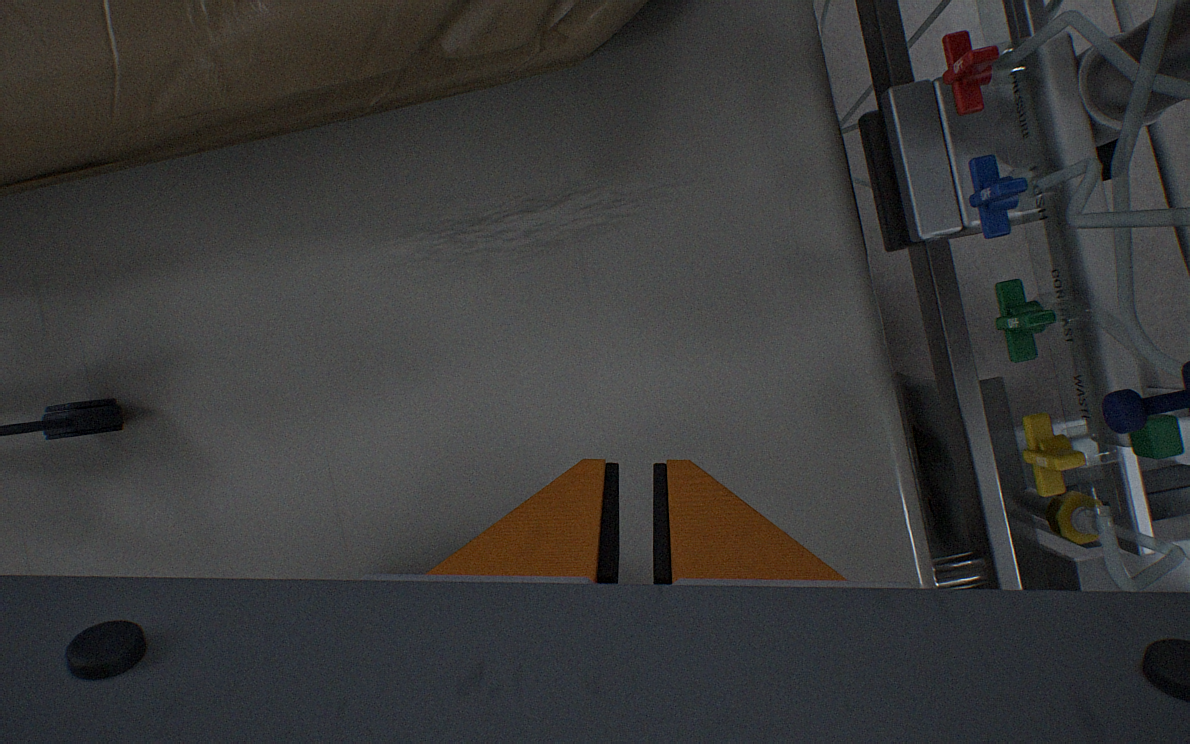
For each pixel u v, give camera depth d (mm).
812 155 382
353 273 388
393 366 388
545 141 386
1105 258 307
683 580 112
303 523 389
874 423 381
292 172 389
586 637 86
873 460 381
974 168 317
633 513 385
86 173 365
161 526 391
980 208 317
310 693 80
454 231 387
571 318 385
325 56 318
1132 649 83
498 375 386
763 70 383
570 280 385
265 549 390
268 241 390
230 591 93
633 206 384
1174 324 1161
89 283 392
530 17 322
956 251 1170
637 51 384
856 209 388
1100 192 308
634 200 384
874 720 76
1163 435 293
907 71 400
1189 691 77
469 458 387
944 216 386
